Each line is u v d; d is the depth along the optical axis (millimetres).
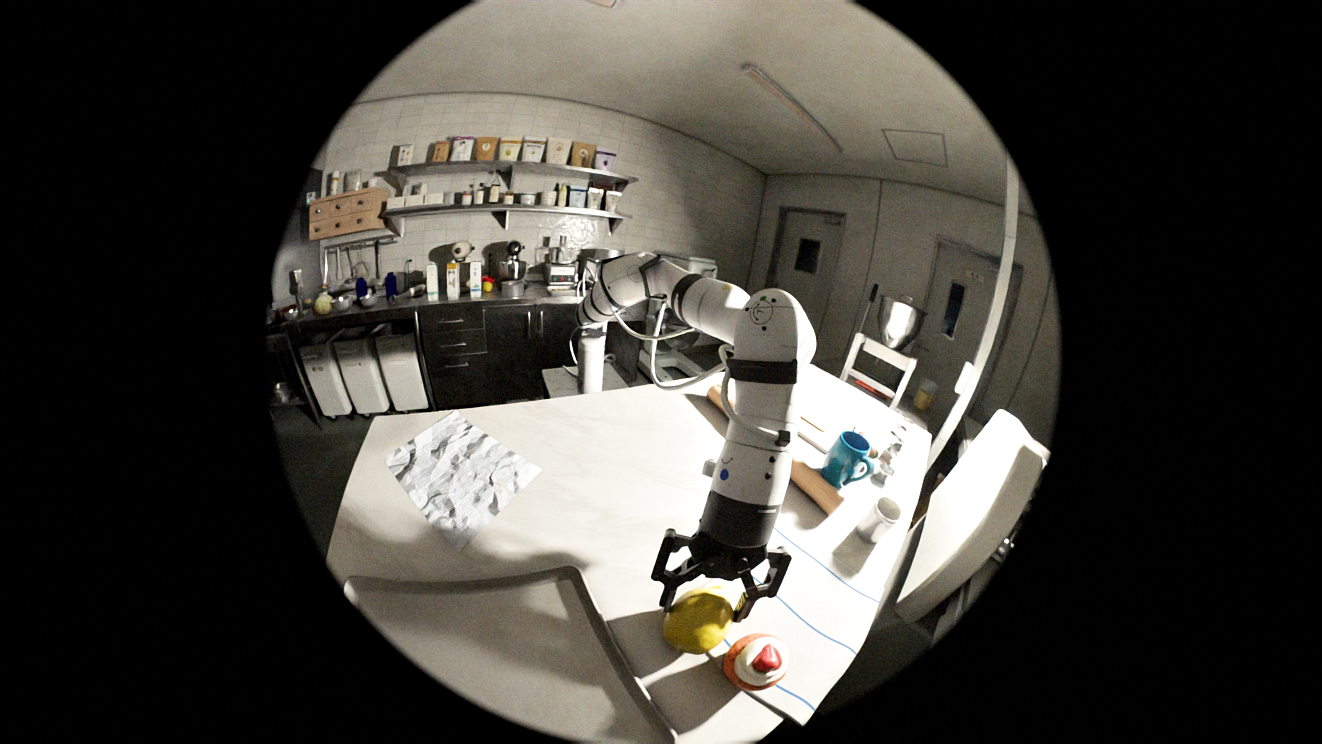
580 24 592
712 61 903
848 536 329
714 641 157
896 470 487
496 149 1403
